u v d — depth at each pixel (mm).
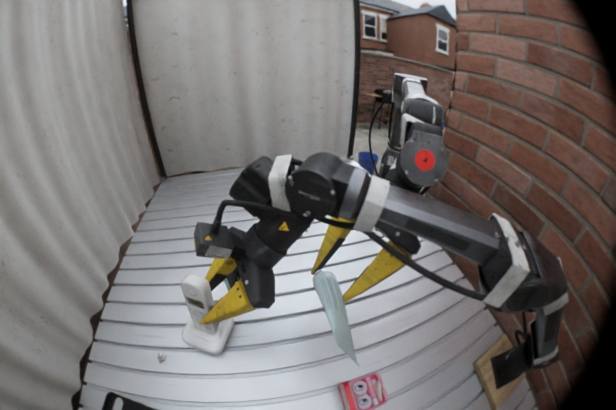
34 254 250
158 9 581
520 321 237
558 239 164
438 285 383
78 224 399
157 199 814
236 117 874
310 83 827
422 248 491
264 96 841
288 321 384
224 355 328
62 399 163
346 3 630
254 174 245
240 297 254
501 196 382
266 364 310
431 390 195
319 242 566
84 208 419
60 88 326
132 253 562
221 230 262
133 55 638
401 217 165
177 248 579
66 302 304
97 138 499
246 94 841
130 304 428
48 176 313
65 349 243
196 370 300
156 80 745
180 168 987
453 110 534
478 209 482
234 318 397
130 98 696
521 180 301
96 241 452
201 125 872
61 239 328
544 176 218
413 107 226
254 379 287
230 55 727
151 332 361
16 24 133
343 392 218
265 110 875
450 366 217
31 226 244
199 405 248
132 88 692
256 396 259
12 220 208
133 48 626
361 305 391
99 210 505
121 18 526
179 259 543
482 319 264
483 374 157
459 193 569
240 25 673
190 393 259
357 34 681
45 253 271
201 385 275
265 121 903
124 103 628
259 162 252
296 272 499
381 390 224
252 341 352
